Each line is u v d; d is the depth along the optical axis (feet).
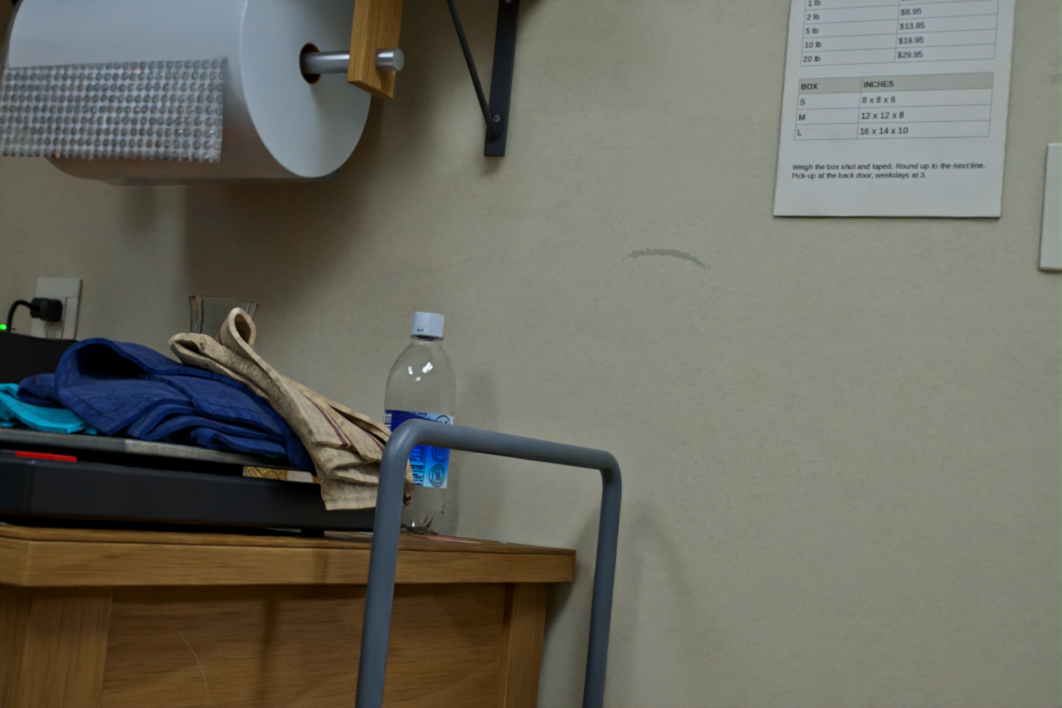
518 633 4.967
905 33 4.926
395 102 5.770
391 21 5.189
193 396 3.721
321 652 4.060
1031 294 4.669
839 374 4.899
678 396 5.130
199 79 5.022
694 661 4.994
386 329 5.665
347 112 5.470
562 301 5.362
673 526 5.082
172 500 3.514
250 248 5.984
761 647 4.903
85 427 3.679
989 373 4.695
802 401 4.942
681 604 5.037
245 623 3.770
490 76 5.602
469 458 5.448
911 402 4.788
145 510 3.436
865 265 4.905
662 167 5.257
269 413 3.913
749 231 5.091
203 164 5.285
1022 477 4.616
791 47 5.091
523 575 4.837
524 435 5.364
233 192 6.054
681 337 5.151
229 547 3.547
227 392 3.847
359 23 5.076
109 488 3.332
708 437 5.066
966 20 4.845
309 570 3.826
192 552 3.431
